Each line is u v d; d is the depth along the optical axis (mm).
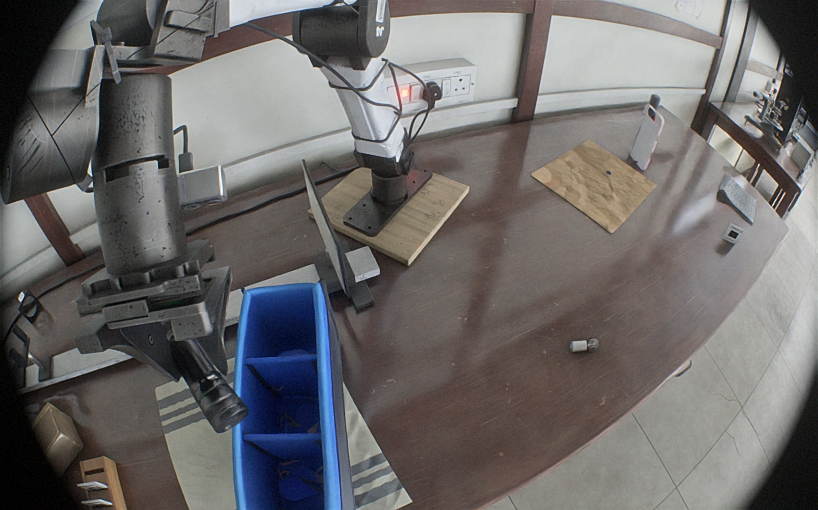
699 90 1217
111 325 140
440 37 712
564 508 1035
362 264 592
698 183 824
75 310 533
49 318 511
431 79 725
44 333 485
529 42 772
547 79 908
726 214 749
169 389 464
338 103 737
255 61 590
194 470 390
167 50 136
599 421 453
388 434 452
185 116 595
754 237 699
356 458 428
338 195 714
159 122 162
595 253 651
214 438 426
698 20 912
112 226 151
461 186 735
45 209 495
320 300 424
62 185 119
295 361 387
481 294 594
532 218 704
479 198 736
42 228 513
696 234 694
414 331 551
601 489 1064
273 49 589
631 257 646
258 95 644
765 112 1030
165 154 170
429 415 470
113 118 139
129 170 150
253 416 373
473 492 400
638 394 474
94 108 117
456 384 498
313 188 483
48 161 98
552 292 596
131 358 488
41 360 412
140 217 158
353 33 333
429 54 734
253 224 685
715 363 1352
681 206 753
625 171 822
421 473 418
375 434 451
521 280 611
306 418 446
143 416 428
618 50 914
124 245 155
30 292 491
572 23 791
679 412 1224
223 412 227
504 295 593
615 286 603
